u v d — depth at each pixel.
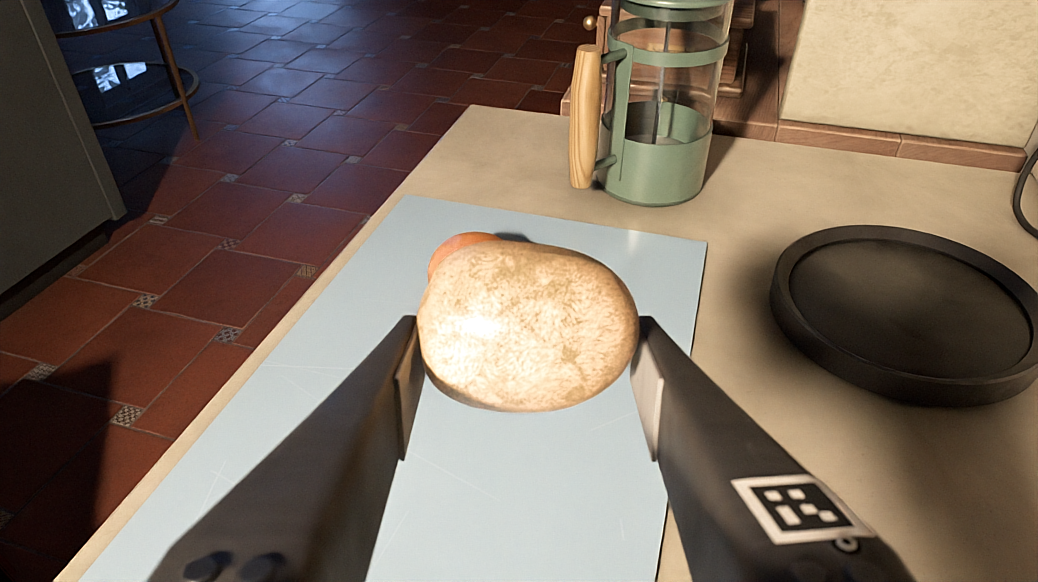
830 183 0.656
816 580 0.080
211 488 0.382
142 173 2.537
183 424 1.587
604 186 0.641
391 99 3.068
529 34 3.768
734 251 0.567
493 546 0.354
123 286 1.998
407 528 0.362
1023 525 0.365
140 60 3.478
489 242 0.151
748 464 0.104
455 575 0.341
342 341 0.477
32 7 1.754
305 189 2.439
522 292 0.135
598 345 0.137
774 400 0.437
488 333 0.134
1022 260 0.556
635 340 0.144
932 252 0.531
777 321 0.492
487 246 0.147
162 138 2.768
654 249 0.564
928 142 0.724
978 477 0.390
